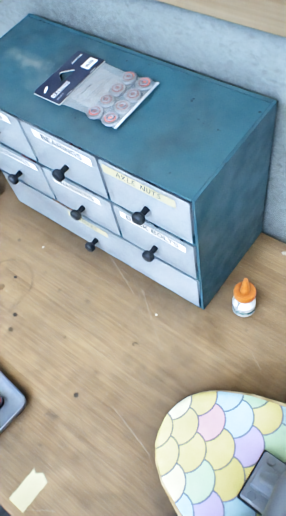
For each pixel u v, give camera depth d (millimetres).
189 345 686
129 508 594
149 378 671
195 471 544
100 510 598
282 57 509
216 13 503
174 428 588
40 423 664
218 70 578
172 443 577
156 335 702
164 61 624
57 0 668
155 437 630
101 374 686
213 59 570
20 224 852
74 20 677
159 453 577
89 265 784
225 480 525
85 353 706
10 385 690
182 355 681
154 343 696
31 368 708
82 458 632
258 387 642
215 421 571
